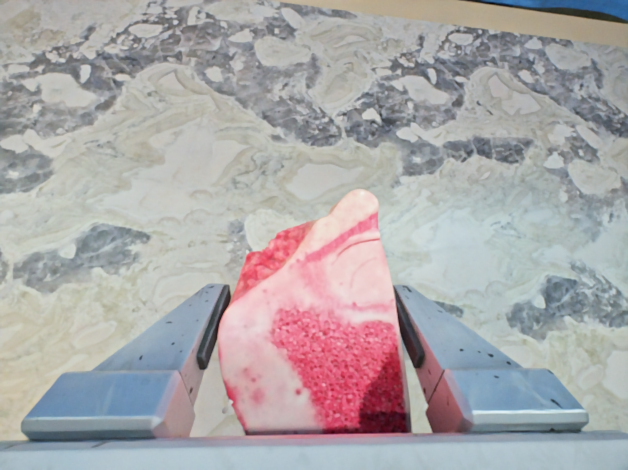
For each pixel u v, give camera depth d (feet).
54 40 0.726
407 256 0.661
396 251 0.662
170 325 0.245
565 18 0.990
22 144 0.637
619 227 0.753
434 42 0.878
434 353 0.222
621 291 0.697
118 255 0.590
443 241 0.683
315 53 0.811
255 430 0.239
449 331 0.247
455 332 0.246
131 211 0.620
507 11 0.966
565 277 0.691
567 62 0.920
